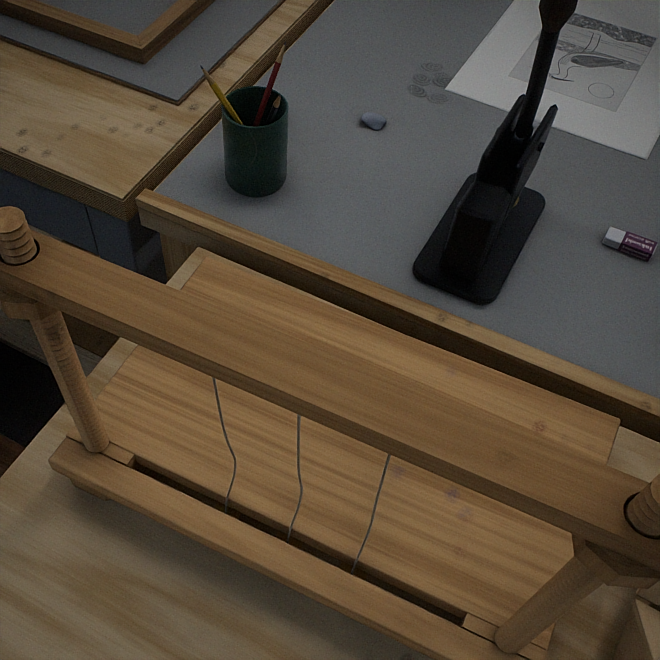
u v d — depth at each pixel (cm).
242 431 63.5
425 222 83.8
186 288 71.9
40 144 90.2
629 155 90.1
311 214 84.3
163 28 98.2
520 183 74.2
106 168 88.0
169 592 61.0
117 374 66.5
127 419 64.0
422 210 84.8
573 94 96.2
